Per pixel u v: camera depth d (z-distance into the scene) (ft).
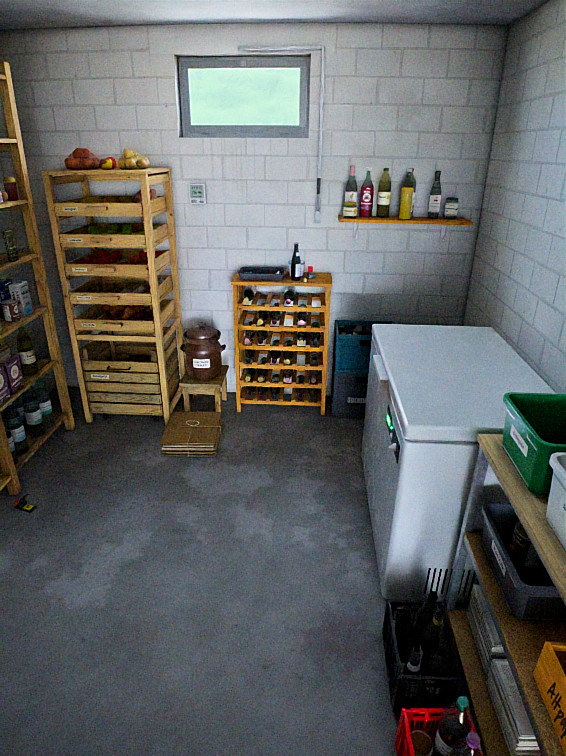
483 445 4.917
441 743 4.407
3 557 7.128
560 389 6.629
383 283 10.748
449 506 5.701
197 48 9.080
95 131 9.801
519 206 8.107
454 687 4.958
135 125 9.708
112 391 10.357
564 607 4.313
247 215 10.320
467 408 5.646
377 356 7.206
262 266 10.758
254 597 6.562
